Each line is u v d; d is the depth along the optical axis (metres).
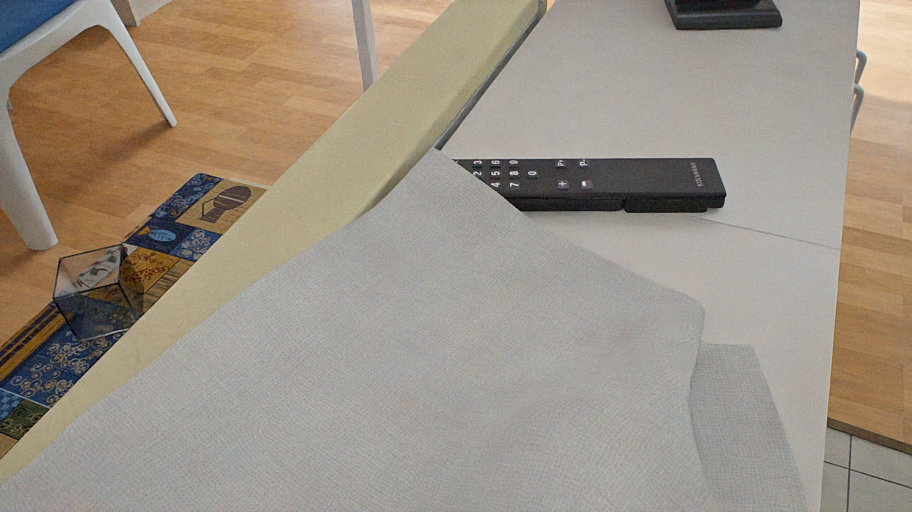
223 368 0.418
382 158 0.566
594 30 0.758
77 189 1.915
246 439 0.404
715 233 0.524
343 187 0.541
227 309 0.441
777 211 0.540
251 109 2.180
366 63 1.747
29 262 1.713
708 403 0.417
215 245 0.498
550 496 0.316
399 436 0.407
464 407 0.417
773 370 0.434
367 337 0.460
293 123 2.118
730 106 0.645
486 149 0.608
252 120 2.136
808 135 0.610
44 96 2.269
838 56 0.705
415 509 0.373
